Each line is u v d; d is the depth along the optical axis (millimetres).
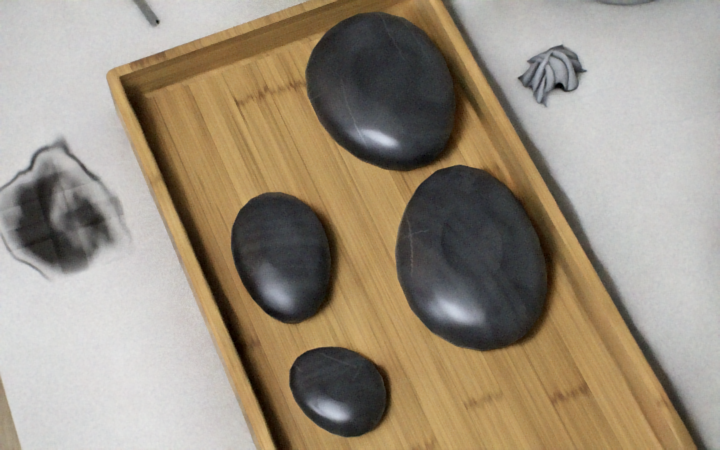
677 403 791
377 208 841
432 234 795
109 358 806
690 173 859
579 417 779
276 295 790
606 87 888
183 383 799
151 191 838
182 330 814
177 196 846
